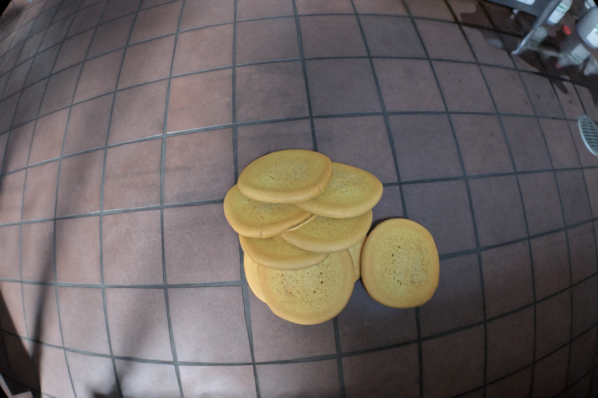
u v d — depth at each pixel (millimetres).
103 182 617
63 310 544
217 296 568
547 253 590
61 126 652
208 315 559
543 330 545
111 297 559
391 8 746
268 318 560
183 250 587
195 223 599
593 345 521
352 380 532
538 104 689
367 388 528
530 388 508
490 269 583
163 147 636
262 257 486
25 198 604
